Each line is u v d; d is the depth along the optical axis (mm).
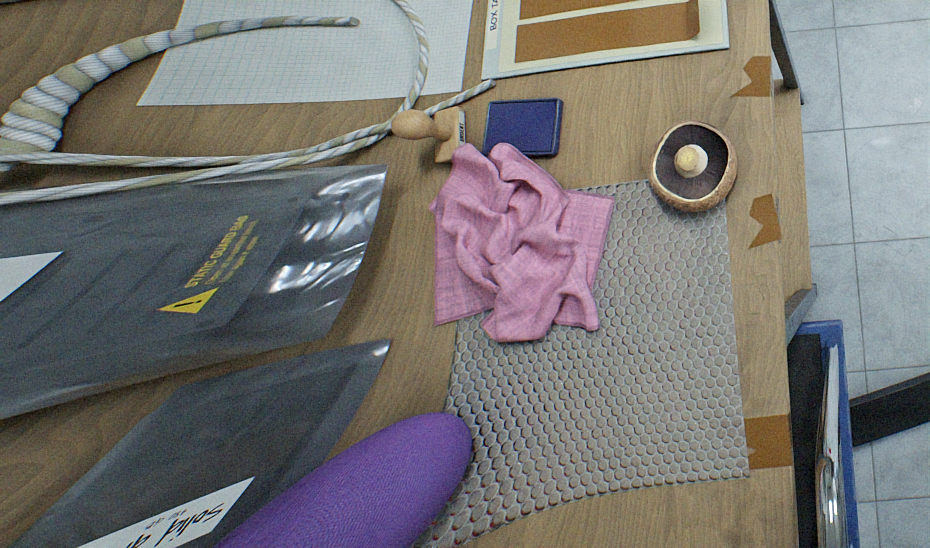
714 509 450
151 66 582
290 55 584
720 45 560
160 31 592
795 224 1133
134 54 579
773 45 948
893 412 1102
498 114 545
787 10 1428
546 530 454
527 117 543
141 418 502
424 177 542
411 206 535
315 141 558
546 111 544
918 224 1265
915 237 1257
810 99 1359
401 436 429
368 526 404
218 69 580
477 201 509
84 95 575
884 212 1276
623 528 450
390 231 529
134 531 474
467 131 553
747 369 480
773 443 462
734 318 492
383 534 408
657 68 561
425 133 494
